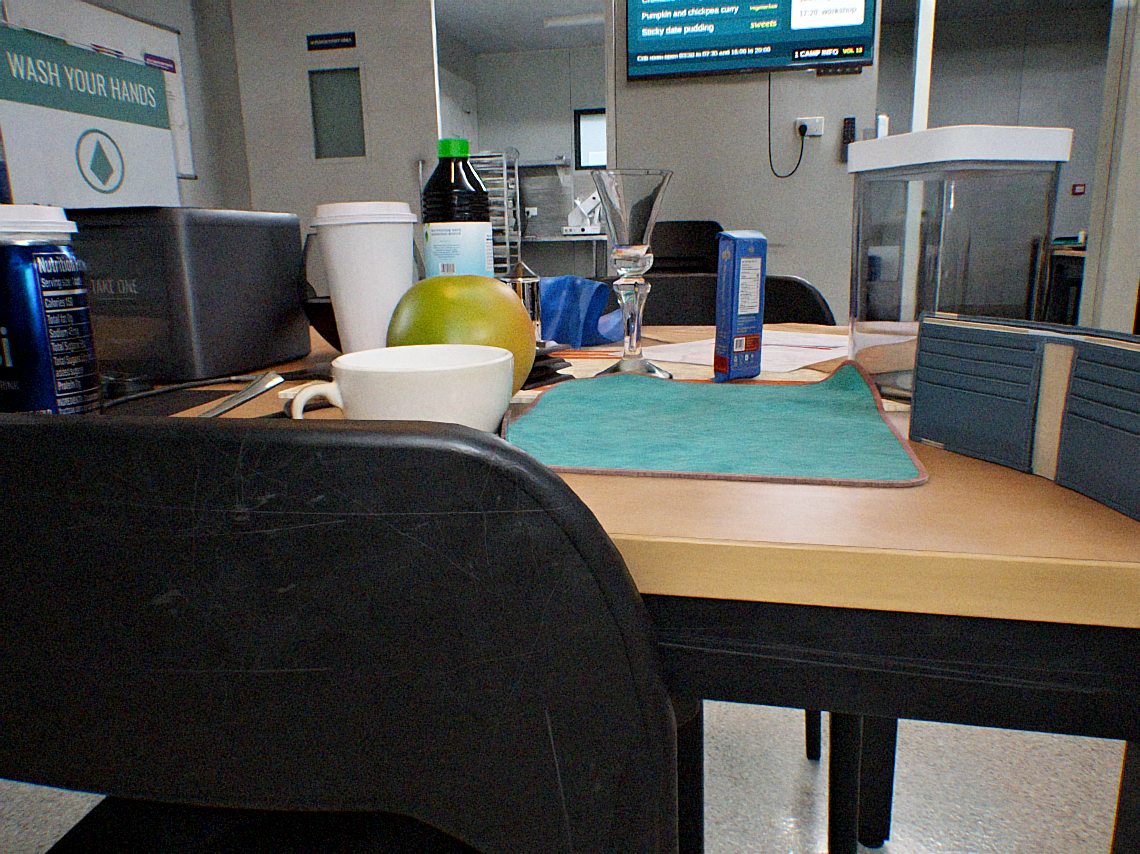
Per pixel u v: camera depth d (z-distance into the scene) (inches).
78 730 12.63
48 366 19.12
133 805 23.37
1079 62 277.17
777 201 148.39
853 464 15.98
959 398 16.64
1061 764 52.10
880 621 12.45
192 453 10.48
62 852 21.56
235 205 171.58
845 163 144.59
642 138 151.07
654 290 49.91
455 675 11.78
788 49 139.36
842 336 36.22
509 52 316.67
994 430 15.93
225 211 28.46
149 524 10.94
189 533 10.93
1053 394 14.77
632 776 12.82
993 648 12.17
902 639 12.44
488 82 320.93
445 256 29.01
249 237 29.67
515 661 11.80
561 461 16.69
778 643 12.88
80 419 10.67
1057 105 281.27
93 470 10.72
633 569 12.76
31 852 46.48
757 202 149.17
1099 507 13.45
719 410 21.20
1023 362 15.25
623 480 15.57
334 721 12.01
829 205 146.65
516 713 12.13
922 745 54.35
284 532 10.86
